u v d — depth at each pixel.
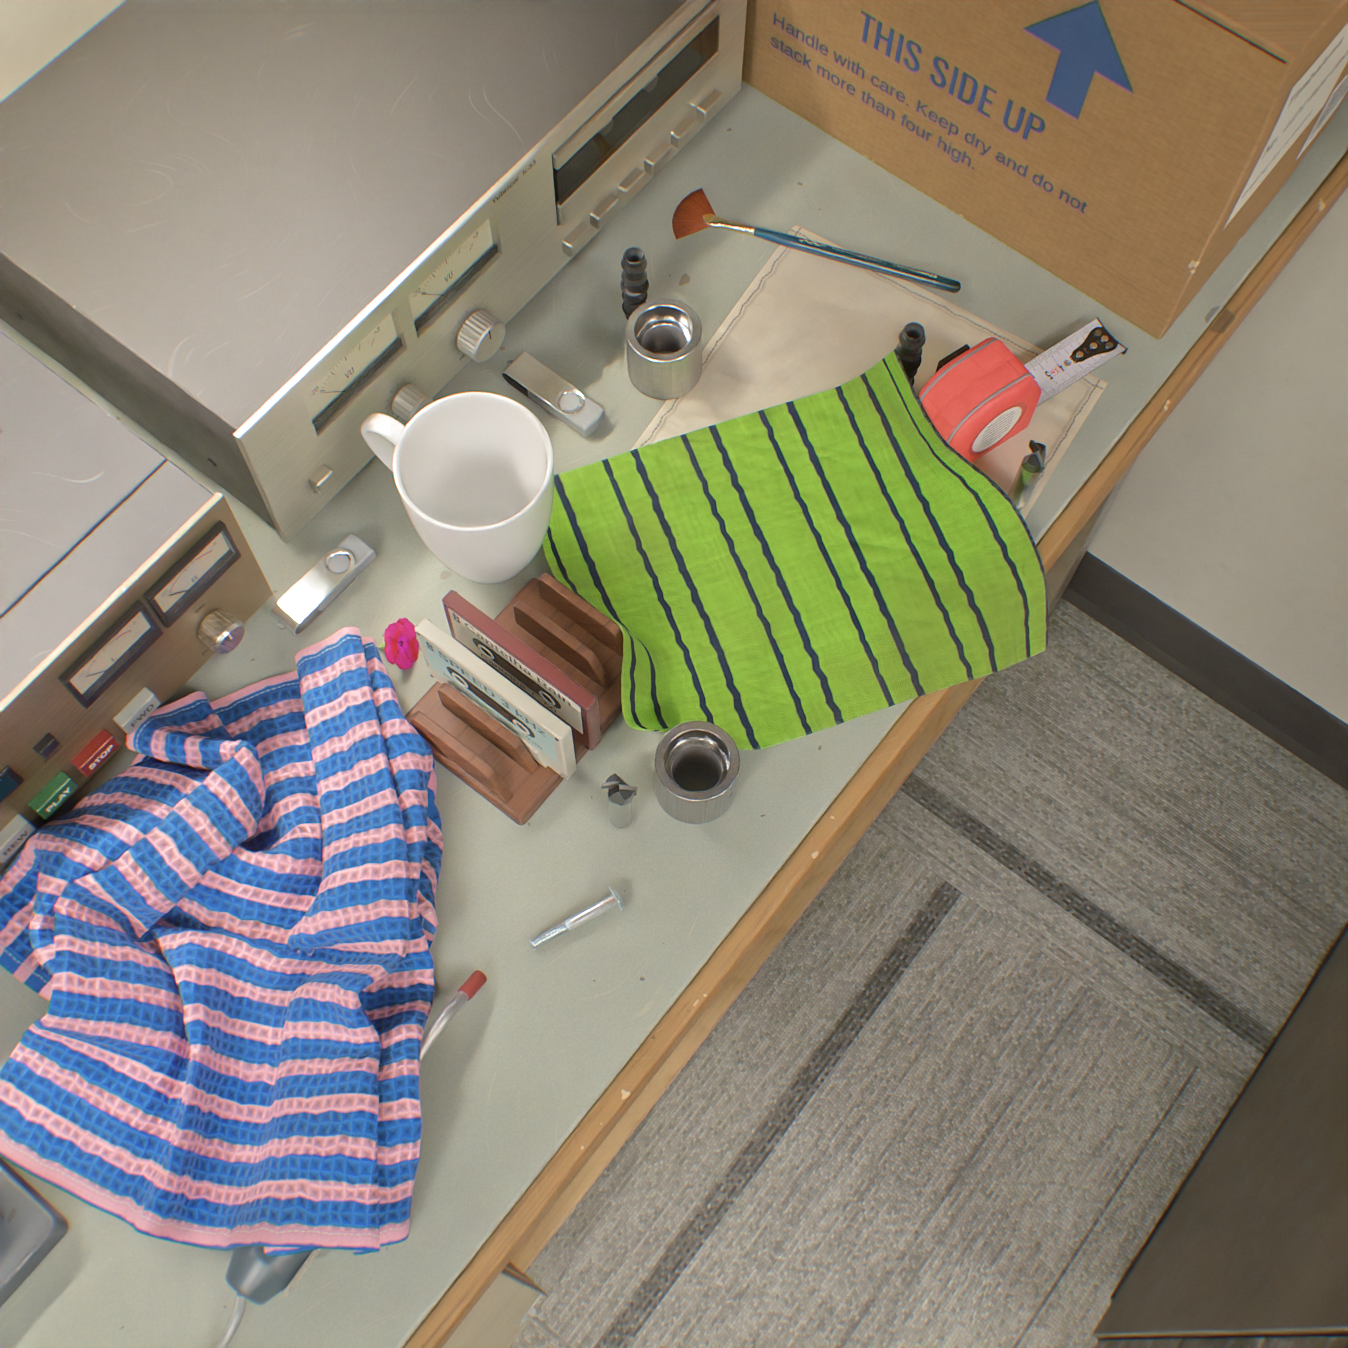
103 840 0.824
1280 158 0.955
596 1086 0.831
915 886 1.760
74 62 0.918
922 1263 1.611
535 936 0.860
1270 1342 1.076
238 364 0.843
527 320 1.010
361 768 0.857
